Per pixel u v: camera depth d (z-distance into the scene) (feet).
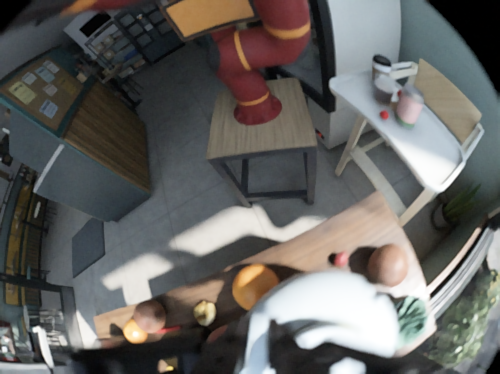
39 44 3.020
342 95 1.244
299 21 0.636
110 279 4.938
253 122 2.224
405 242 0.825
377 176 2.319
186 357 0.215
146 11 6.592
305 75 2.937
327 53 1.553
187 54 8.741
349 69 1.797
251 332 0.550
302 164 3.825
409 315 0.511
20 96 1.283
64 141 2.532
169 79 7.866
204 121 5.407
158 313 1.129
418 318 0.481
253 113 2.160
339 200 3.320
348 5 0.776
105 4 0.193
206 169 4.725
